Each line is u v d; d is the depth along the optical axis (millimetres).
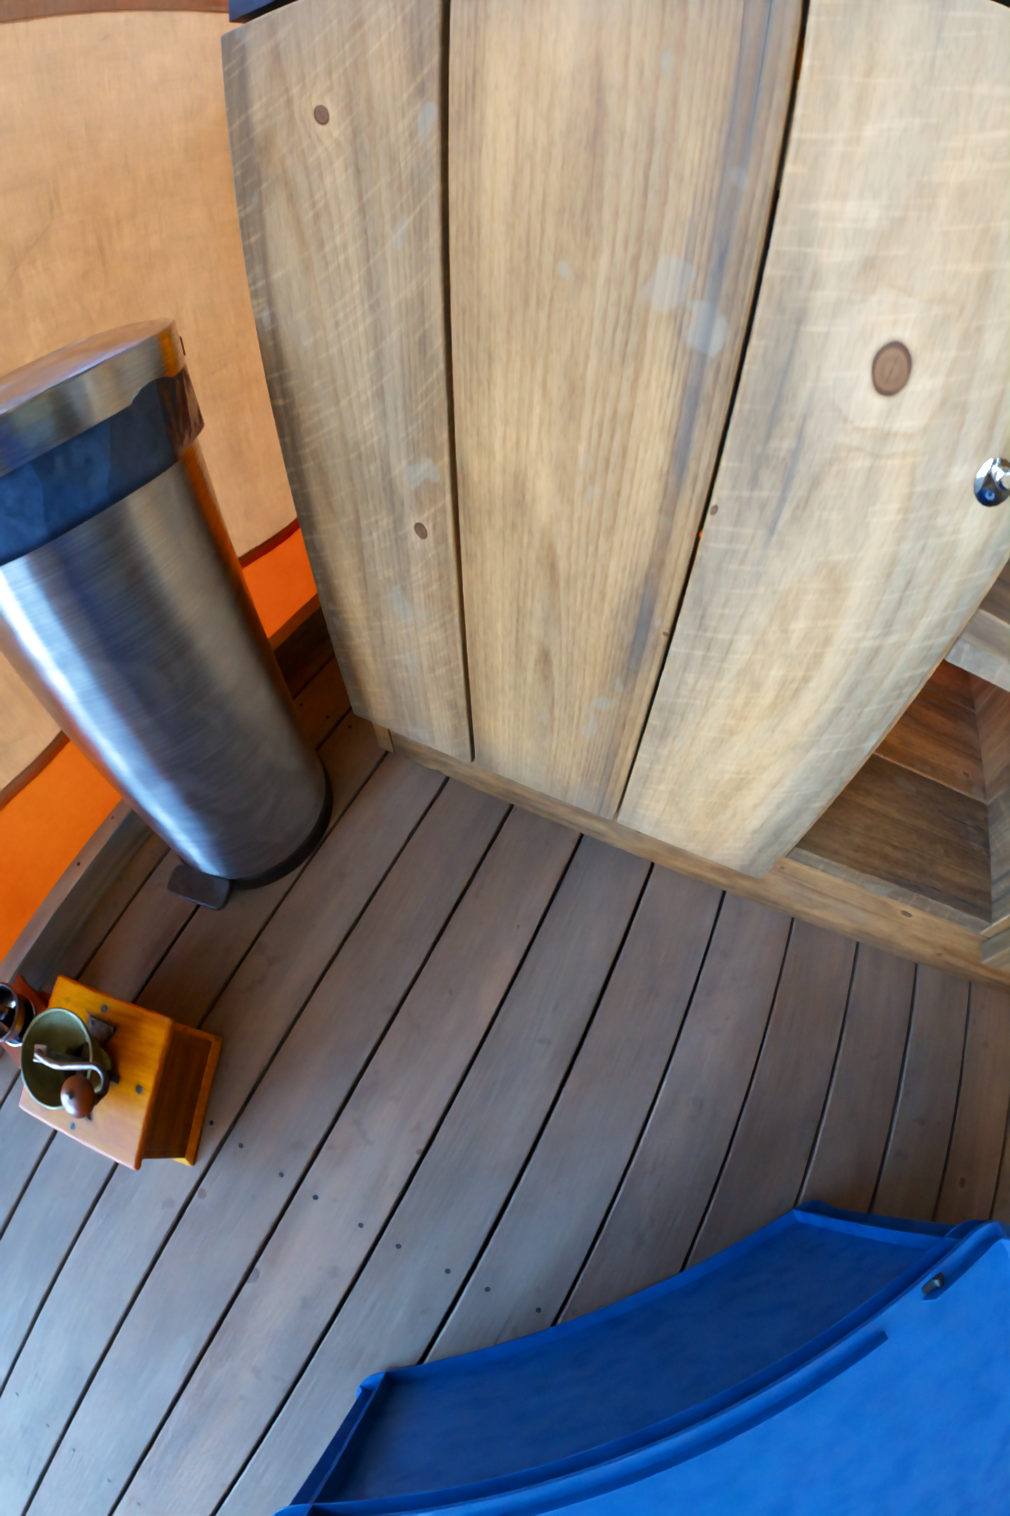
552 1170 523
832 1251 354
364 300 303
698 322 247
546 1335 392
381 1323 397
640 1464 158
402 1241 461
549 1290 435
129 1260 384
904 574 300
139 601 363
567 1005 644
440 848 766
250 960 647
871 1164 508
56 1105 348
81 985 476
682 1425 187
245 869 669
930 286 175
